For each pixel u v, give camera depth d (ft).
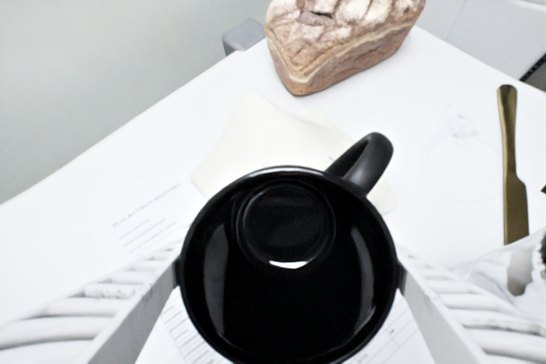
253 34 1.341
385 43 1.122
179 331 0.829
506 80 1.189
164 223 0.969
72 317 0.286
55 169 1.414
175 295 0.871
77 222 0.984
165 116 1.166
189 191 1.017
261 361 0.432
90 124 1.395
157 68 1.458
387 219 0.953
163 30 1.355
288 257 0.672
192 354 0.803
